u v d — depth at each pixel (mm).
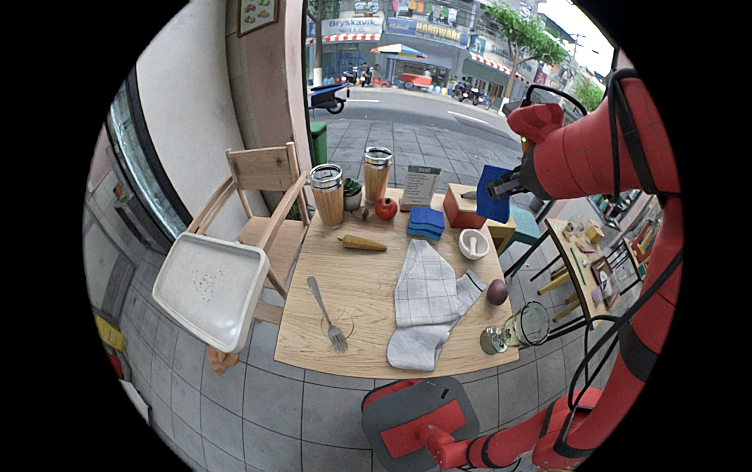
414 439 423
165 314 697
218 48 308
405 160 2253
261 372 734
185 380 464
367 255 493
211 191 673
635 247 665
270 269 476
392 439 424
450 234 564
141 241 839
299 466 366
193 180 528
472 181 2126
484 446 142
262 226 743
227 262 379
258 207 1178
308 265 456
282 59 544
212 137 582
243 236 697
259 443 404
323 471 376
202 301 297
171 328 657
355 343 350
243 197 679
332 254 485
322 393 735
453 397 555
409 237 543
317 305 394
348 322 378
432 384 599
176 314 236
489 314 404
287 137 914
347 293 422
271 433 485
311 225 540
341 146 2397
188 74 244
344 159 2161
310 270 448
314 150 1669
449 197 588
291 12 356
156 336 530
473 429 435
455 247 533
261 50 467
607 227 737
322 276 442
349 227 547
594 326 332
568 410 61
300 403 669
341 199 474
